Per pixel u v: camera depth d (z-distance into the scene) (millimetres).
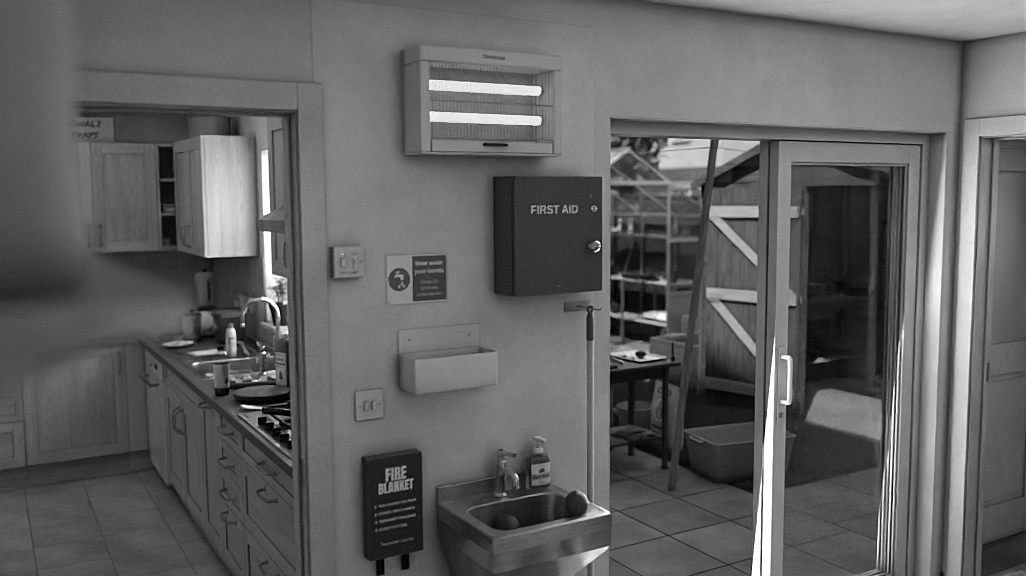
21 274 575
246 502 3761
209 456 4388
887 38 3646
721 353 7598
